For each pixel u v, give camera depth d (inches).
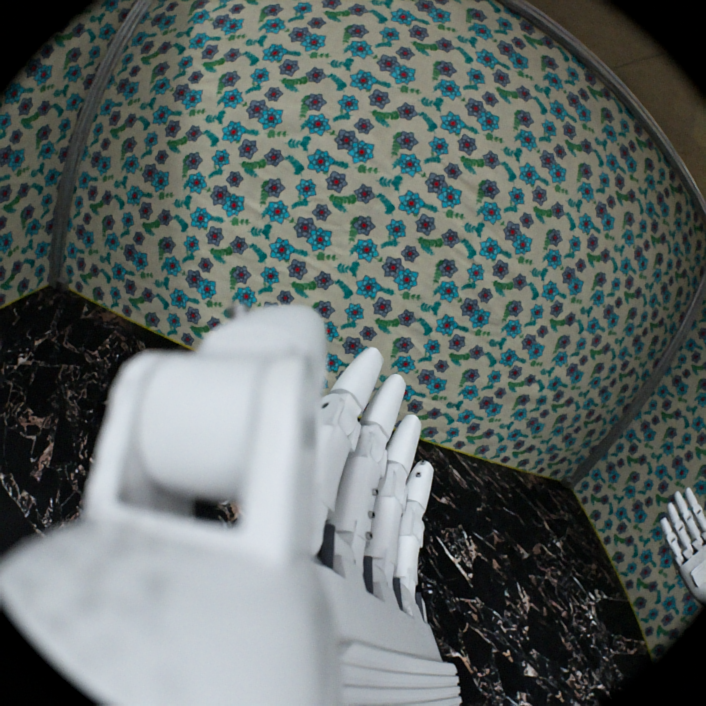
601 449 28.88
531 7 10.00
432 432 27.69
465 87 15.15
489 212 19.21
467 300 22.15
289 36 13.45
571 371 24.89
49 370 13.97
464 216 19.43
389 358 24.31
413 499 4.80
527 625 12.88
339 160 17.93
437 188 18.65
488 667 9.85
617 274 20.55
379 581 2.73
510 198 18.64
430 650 2.38
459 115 16.19
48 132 11.31
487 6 11.31
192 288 21.74
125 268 20.77
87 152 15.88
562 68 13.14
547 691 7.86
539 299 21.93
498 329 23.14
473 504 22.71
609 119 14.48
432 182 18.48
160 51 12.75
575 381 25.40
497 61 13.82
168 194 18.43
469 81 14.89
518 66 13.78
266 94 15.61
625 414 27.25
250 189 18.68
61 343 16.26
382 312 22.65
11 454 8.48
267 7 11.96
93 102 13.21
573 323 22.76
